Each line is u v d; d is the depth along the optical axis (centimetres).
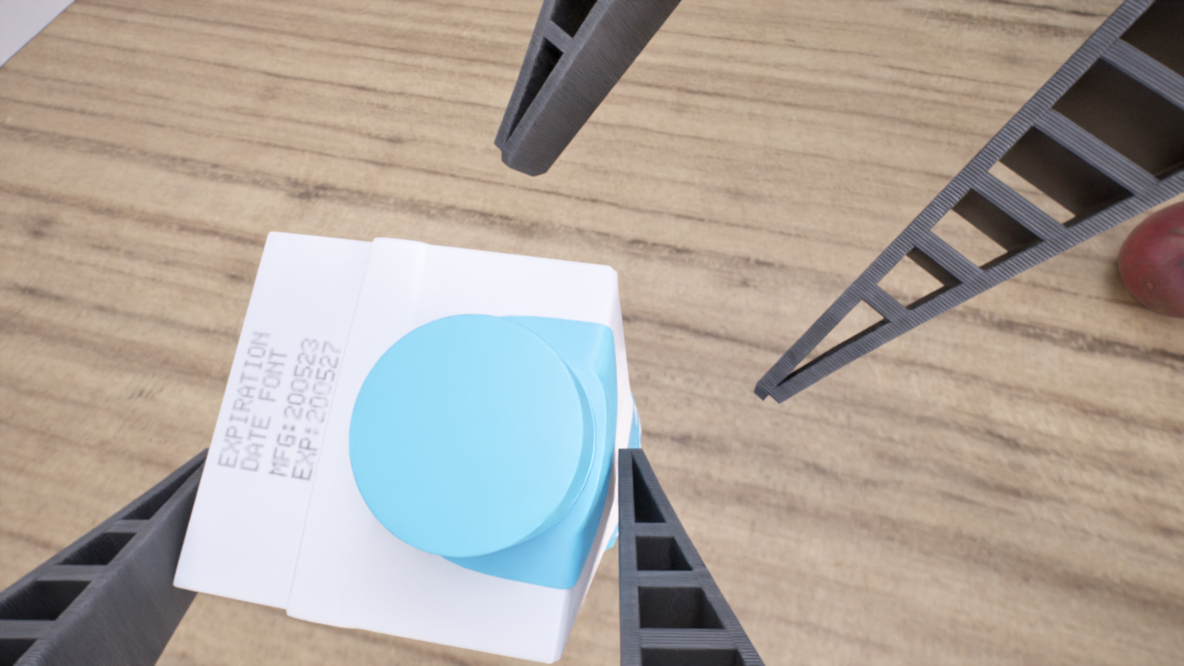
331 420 9.5
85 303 46.4
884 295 8.0
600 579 35.7
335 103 56.8
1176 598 34.4
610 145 53.1
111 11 65.0
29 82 59.5
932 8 61.3
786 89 56.0
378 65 59.3
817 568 35.7
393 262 10.0
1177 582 34.8
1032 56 57.3
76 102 57.9
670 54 58.9
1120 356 41.8
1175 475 37.7
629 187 50.7
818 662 33.3
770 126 53.7
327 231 49.2
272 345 10.1
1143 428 39.3
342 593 9.0
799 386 8.6
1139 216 47.7
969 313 43.8
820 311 44.3
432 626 8.8
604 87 10.7
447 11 63.3
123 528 9.1
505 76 58.0
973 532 36.4
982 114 53.7
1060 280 45.0
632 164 51.9
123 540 9.1
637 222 48.8
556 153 11.1
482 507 7.6
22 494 39.2
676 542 8.6
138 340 44.6
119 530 9.1
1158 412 39.8
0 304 46.6
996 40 58.6
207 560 9.4
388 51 60.3
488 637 8.6
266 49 61.0
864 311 44.2
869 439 39.4
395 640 34.4
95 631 8.0
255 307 10.3
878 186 50.0
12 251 49.1
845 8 61.7
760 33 60.1
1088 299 44.1
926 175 50.4
